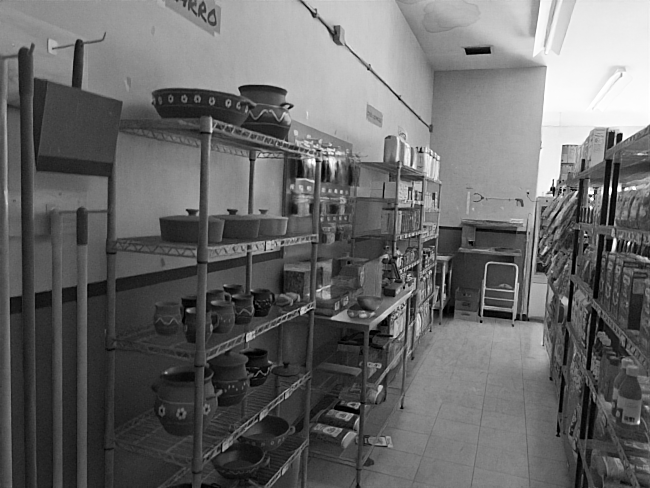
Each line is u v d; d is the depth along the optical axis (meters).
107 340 1.560
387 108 4.824
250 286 2.388
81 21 1.433
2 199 1.103
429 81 6.900
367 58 4.082
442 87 7.182
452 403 3.956
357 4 3.739
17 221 1.274
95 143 1.361
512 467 3.018
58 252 1.358
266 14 2.447
